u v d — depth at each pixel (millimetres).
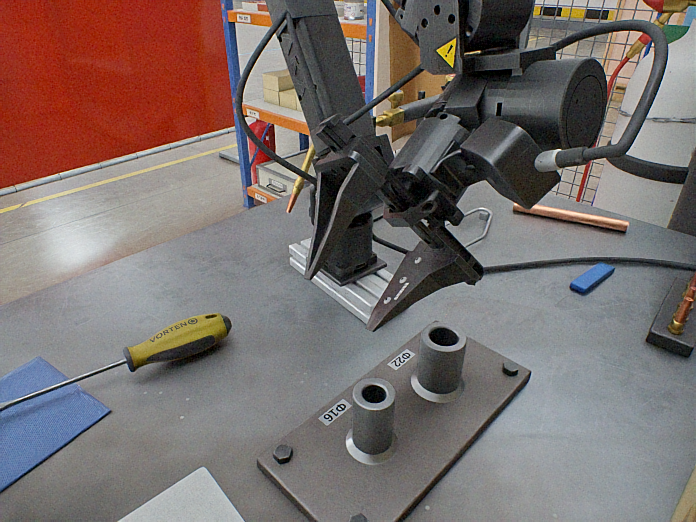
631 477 378
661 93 1050
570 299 575
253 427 420
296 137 3650
